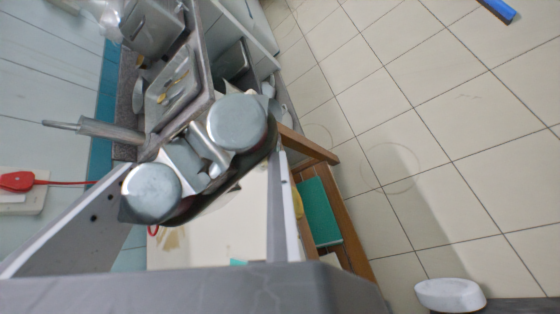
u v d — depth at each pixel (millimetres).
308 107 1356
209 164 94
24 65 646
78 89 741
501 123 808
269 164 90
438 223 857
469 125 863
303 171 1077
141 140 739
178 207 86
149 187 84
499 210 764
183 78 685
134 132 722
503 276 726
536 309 594
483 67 876
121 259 618
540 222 703
